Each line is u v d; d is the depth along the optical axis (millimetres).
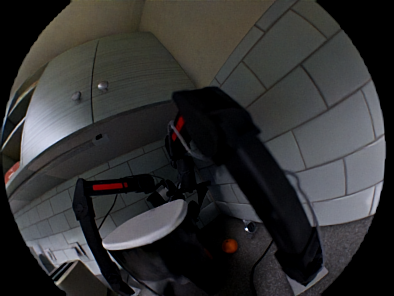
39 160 118
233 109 152
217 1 129
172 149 346
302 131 164
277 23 85
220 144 132
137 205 464
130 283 192
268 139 244
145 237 143
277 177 112
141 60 337
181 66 408
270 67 165
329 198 118
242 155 121
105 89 243
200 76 353
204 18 202
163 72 353
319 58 66
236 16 139
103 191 273
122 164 497
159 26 382
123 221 409
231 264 223
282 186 107
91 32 331
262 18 99
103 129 262
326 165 127
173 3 220
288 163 213
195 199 581
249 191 127
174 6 231
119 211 419
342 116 73
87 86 225
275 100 192
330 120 101
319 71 82
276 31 102
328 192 122
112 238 164
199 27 238
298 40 79
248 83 228
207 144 141
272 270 126
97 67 255
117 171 477
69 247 191
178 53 383
